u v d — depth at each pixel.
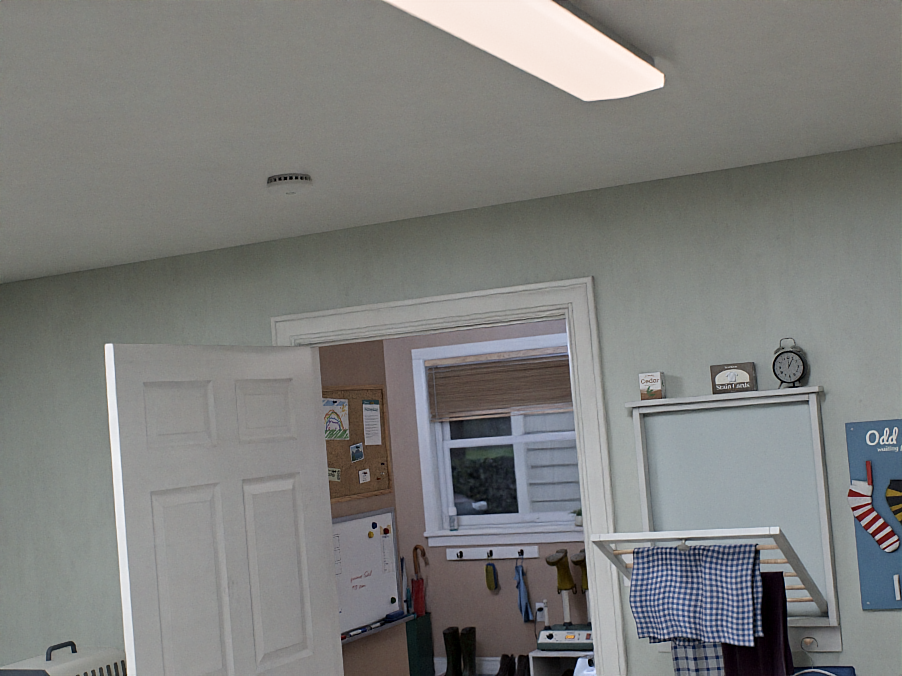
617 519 4.289
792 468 4.030
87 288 5.299
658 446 4.220
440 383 8.635
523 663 8.090
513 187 4.184
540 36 2.263
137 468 3.946
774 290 4.077
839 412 3.982
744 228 4.122
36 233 4.302
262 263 4.923
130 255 4.995
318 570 4.717
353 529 5.394
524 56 2.385
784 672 3.737
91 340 5.284
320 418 4.911
